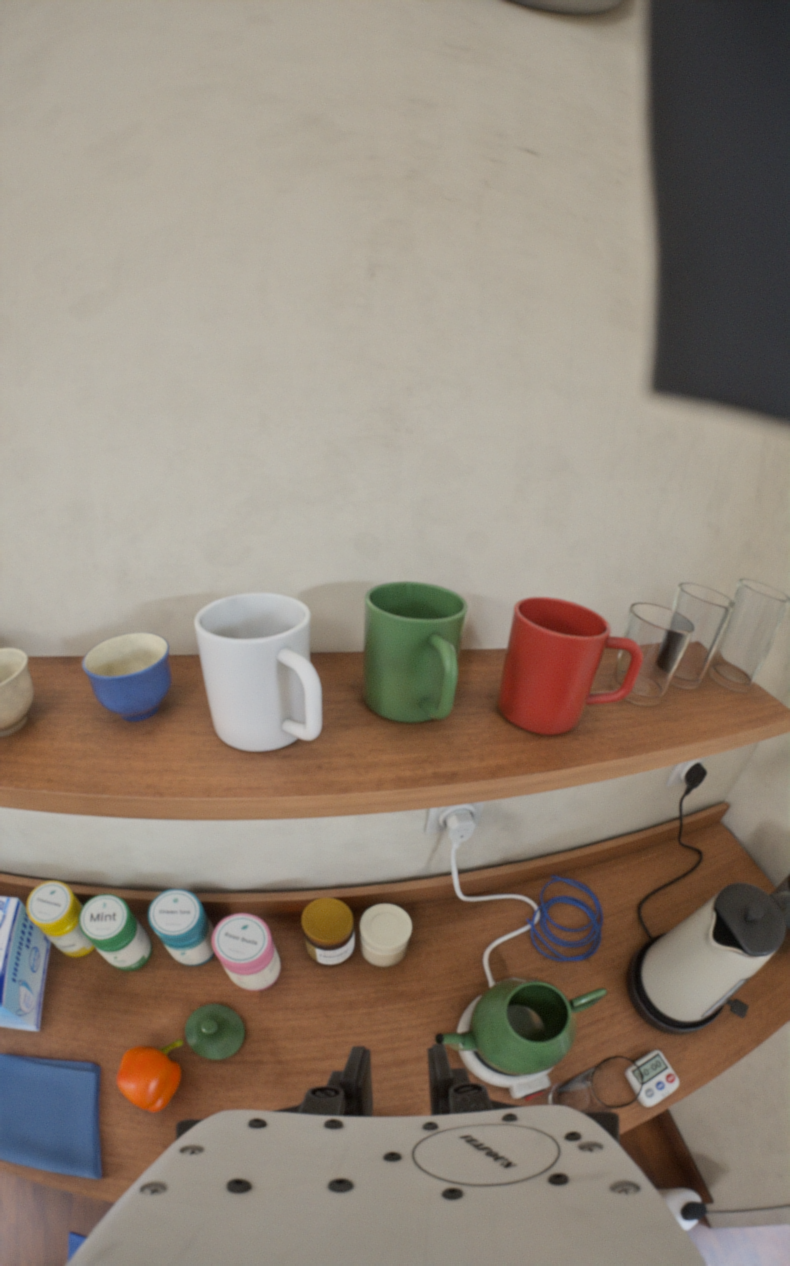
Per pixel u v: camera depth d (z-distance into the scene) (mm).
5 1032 286
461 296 306
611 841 721
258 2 107
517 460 386
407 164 238
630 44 159
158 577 362
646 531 452
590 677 326
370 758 306
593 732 354
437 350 326
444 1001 495
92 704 312
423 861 639
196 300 264
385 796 281
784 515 490
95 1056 319
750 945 359
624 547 455
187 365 287
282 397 319
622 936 587
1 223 166
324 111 197
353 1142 56
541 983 416
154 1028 385
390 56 171
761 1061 518
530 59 180
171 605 377
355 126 211
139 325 260
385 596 363
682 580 496
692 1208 319
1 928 350
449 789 291
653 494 432
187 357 284
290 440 337
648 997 459
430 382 338
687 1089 335
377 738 327
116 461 307
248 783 269
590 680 328
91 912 432
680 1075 357
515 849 681
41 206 174
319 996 484
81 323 243
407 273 289
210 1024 390
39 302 220
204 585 376
